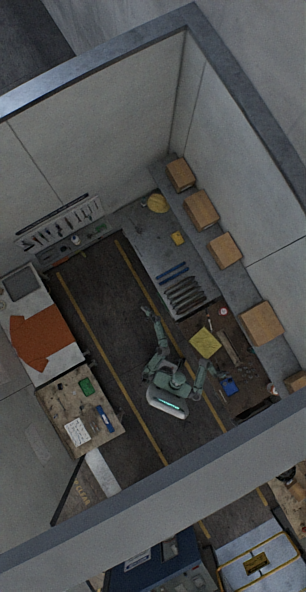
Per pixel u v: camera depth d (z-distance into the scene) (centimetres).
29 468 298.2
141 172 343.9
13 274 410.0
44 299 413.0
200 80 200.7
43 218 323.7
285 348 305.7
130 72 194.8
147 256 409.0
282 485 399.7
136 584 292.7
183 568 283.4
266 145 176.9
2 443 280.2
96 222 406.3
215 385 403.8
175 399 347.0
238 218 262.8
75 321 492.1
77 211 346.9
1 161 211.1
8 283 413.4
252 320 294.5
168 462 485.3
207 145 242.7
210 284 407.9
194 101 223.0
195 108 227.4
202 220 294.4
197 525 482.1
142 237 409.7
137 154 301.6
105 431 401.7
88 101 200.8
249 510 482.9
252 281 307.9
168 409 315.8
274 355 305.4
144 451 485.8
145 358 490.4
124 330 491.7
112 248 495.8
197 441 486.4
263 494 483.8
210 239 309.0
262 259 262.2
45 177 257.6
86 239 404.6
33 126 196.4
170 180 309.9
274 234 222.9
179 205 310.0
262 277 281.2
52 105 188.0
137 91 215.7
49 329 411.3
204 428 487.1
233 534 481.7
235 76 176.9
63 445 395.8
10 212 279.1
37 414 375.8
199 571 395.9
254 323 294.4
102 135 244.2
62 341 410.8
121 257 495.4
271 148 175.5
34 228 334.9
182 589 394.5
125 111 230.3
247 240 269.5
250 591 478.6
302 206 177.2
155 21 178.0
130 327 491.9
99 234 405.8
